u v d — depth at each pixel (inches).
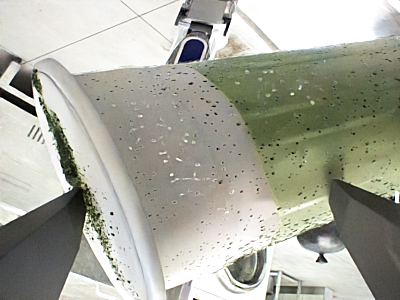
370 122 5.44
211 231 4.71
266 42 18.44
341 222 4.99
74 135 4.64
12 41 73.88
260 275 105.38
